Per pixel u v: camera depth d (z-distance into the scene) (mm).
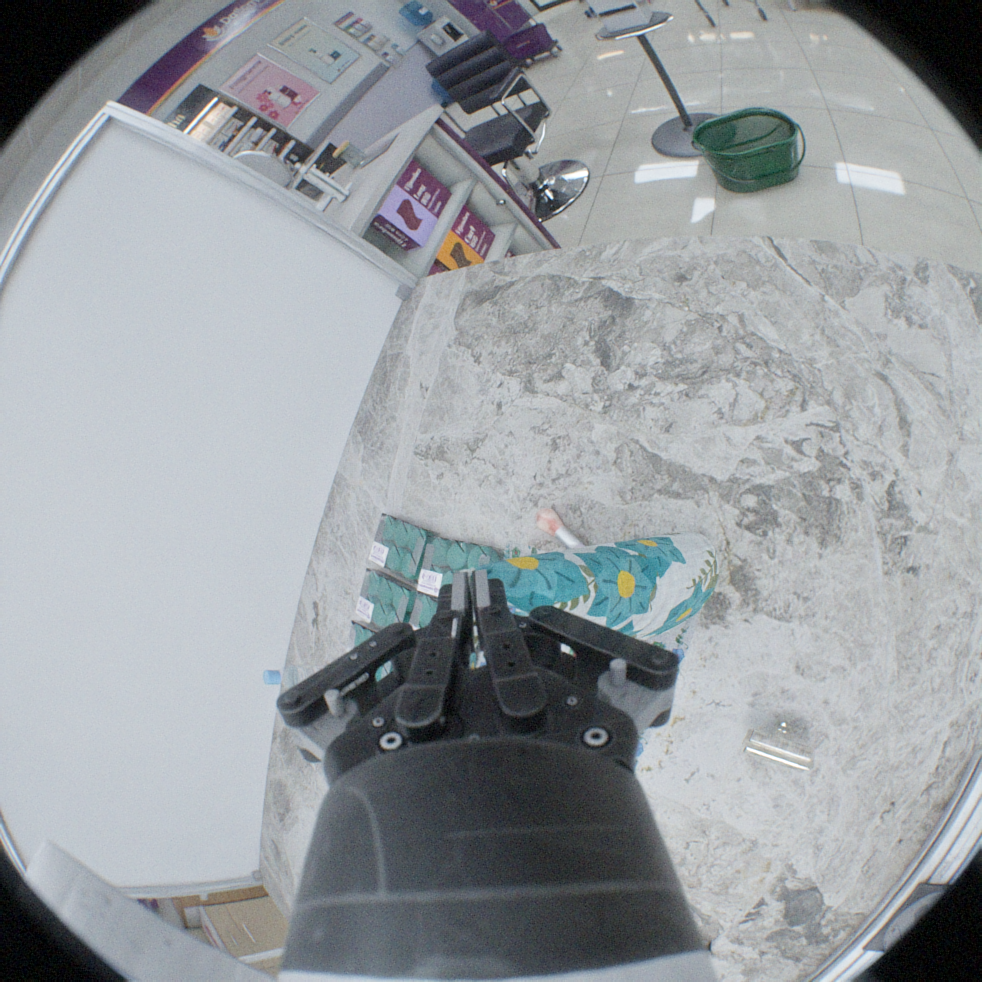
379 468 797
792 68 947
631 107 1614
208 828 716
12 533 379
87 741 488
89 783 470
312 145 2609
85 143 261
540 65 2452
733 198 1170
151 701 622
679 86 1426
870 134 727
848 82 727
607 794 57
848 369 336
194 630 698
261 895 1729
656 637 419
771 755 257
